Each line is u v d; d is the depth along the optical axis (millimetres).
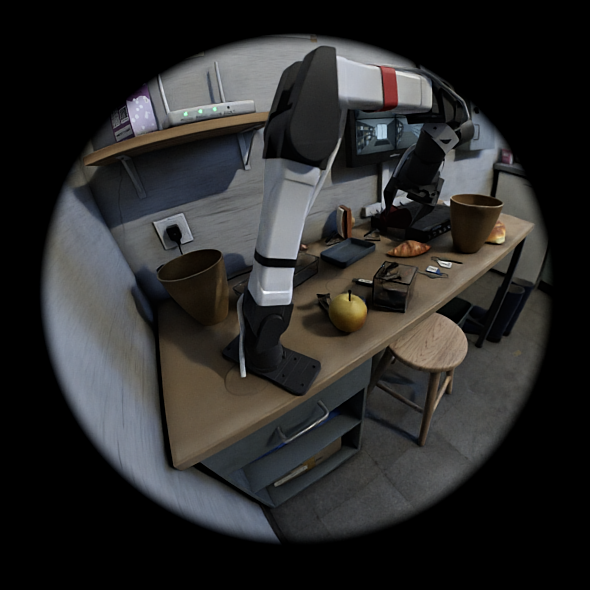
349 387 487
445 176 1133
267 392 378
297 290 617
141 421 304
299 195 277
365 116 670
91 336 277
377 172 891
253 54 501
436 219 764
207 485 400
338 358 414
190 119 392
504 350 1121
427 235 715
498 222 691
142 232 578
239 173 639
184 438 325
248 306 360
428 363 684
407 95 270
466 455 766
